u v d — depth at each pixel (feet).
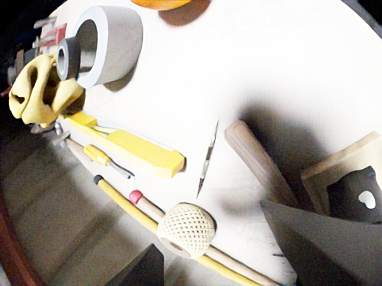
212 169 0.585
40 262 0.797
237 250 0.892
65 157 1.660
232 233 0.792
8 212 0.796
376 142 0.165
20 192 1.045
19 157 1.261
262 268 0.907
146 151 0.583
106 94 0.610
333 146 0.295
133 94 0.537
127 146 0.588
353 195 0.214
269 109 0.348
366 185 0.191
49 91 0.535
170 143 0.610
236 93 0.367
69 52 0.265
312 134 0.318
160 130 0.592
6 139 1.176
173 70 0.402
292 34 0.183
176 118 0.519
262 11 0.172
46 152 1.566
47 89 0.514
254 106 0.365
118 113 0.654
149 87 0.483
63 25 0.329
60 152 1.669
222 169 0.560
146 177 0.875
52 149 1.642
